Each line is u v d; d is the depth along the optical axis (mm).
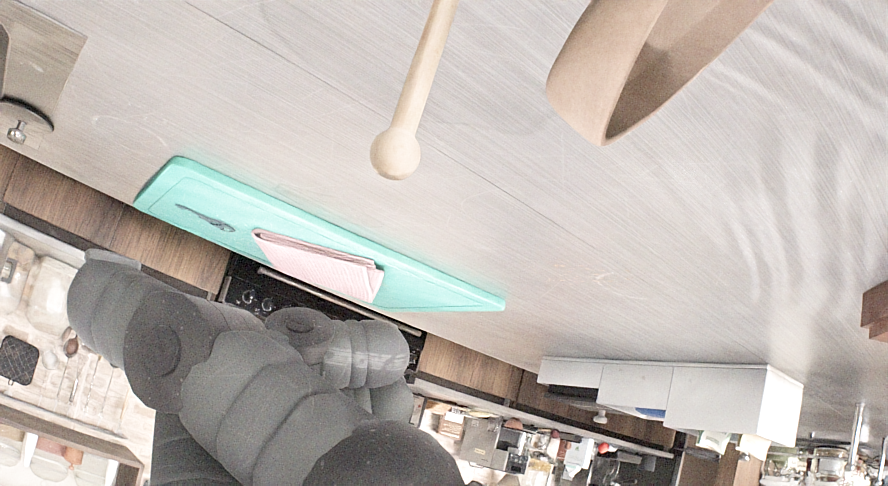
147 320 85
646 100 192
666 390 838
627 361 910
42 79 442
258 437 75
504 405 3117
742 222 387
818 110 255
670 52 194
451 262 651
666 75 194
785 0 202
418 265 678
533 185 423
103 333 89
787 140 286
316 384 82
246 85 385
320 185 530
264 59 349
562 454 3909
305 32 313
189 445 90
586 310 697
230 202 613
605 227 459
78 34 358
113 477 2151
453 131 379
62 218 1848
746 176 332
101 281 91
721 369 783
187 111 447
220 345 81
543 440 3845
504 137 370
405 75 332
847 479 907
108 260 96
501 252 578
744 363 760
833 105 247
